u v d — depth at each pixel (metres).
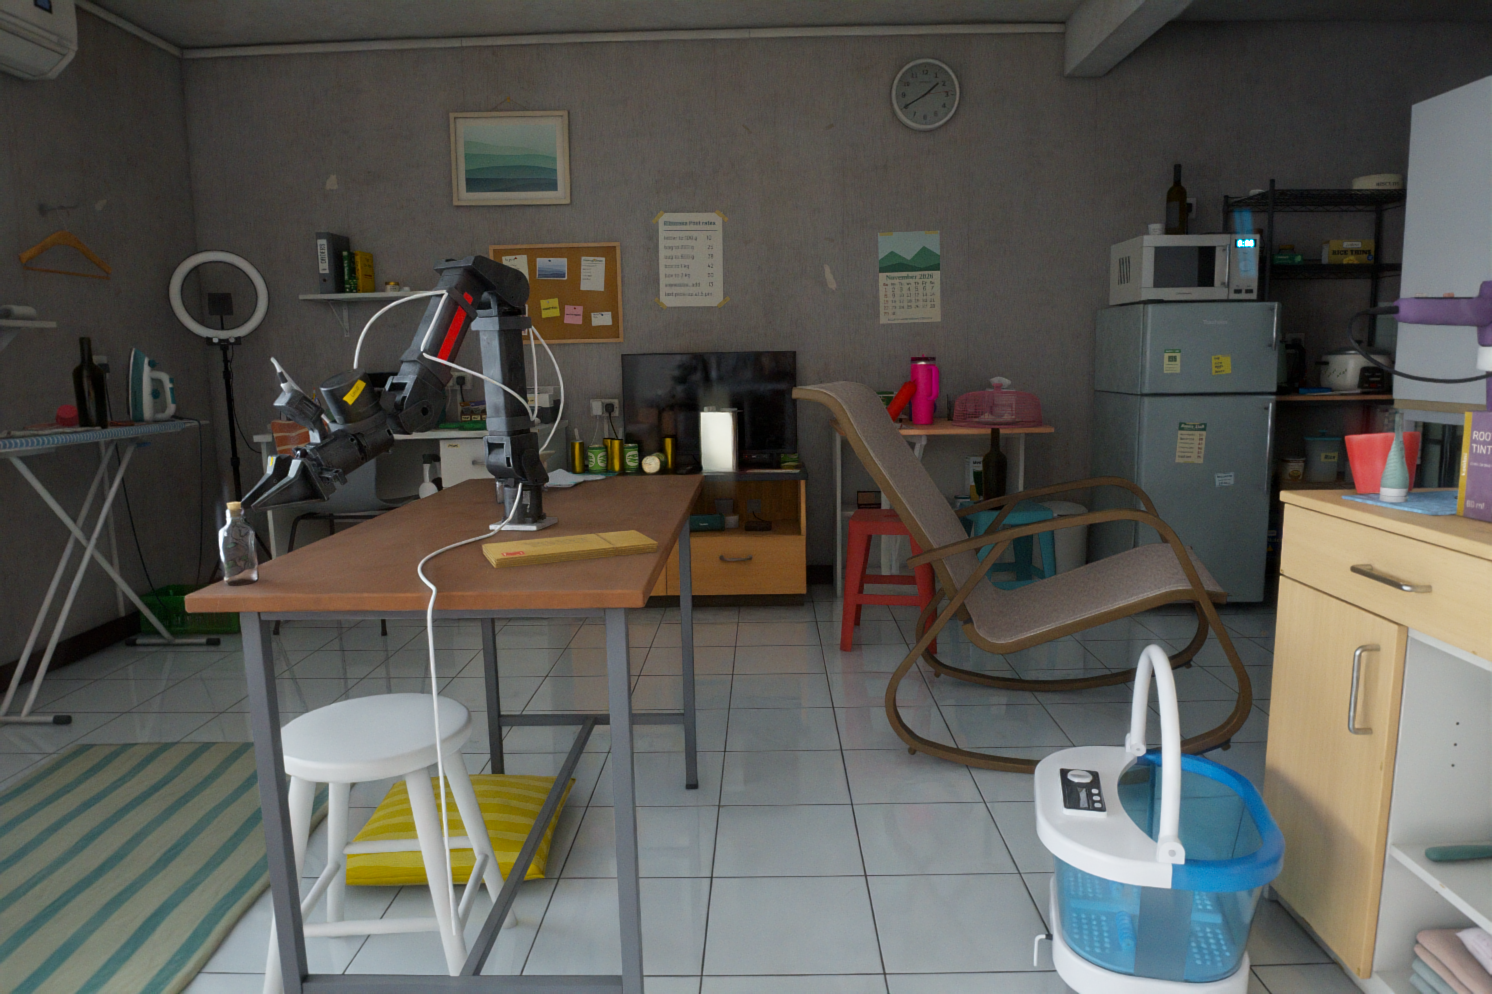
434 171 3.963
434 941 1.631
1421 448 3.674
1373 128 3.881
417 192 3.977
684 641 2.153
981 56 3.863
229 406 3.850
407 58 3.894
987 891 1.757
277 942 1.342
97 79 3.394
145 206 3.675
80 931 1.651
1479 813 1.342
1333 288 3.983
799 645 3.304
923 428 3.514
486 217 3.989
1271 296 3.992
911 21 3.819
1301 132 3.888
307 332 4.072
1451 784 1.336
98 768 2.344
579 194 3.969
